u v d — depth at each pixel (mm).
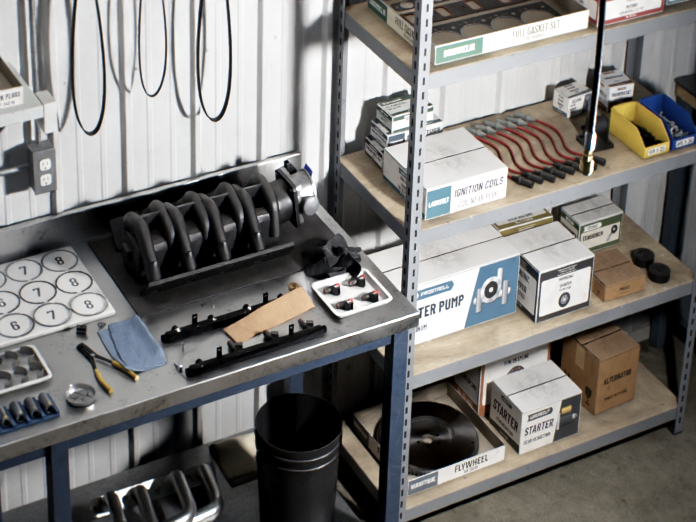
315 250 5123
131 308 4921
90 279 5005
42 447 4472
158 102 5185
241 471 5590
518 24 5300
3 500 5423
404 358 5063
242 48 5261
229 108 5323
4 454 4420
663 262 6041
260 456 5263
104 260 5105
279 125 5443
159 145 5244
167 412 4703
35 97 4694
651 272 5933
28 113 4646
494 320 5710
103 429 4614
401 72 5087
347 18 5326
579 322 5741
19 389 4597
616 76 5919
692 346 6079
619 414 6117
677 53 6215
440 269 5560
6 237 5046
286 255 5170
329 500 5323
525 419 5856
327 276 5097
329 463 5239
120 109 5125
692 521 5842
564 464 6055
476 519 5801
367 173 5495
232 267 5054
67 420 4500
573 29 5287
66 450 4565
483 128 5732
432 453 5835
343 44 5375
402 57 5098
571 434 6005
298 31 5345
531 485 5956
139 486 5400
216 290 5005
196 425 5712
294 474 5209
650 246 6121
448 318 5607
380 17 5300
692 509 5892
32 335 4775
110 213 5198
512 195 5425
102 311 4878
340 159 5559
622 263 5922
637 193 6383
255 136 5412
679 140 5693
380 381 6081
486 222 5356
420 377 5464
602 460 6082
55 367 4681
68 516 4652
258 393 5793
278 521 5308
